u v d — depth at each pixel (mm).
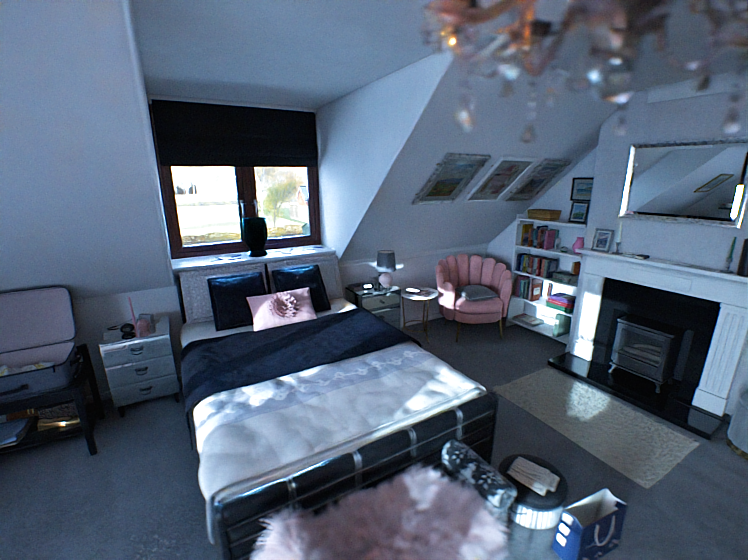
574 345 3429
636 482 2018
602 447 2294
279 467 1442
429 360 2248
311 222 3784
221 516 1233
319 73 2338
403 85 2263
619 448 2281
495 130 2580
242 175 3318
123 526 1769
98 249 2223
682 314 2659
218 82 2506
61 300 2413
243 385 1959
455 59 1900
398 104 2338
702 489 1952
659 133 2655
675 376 2991
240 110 3135
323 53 1966
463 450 1565
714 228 2455
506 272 3962
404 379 2062
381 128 2552
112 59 1330
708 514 1797
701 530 1713
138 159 1761
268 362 2217
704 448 2261
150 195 1993
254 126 3225
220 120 3074
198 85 2570
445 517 1363
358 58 2054
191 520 1813
